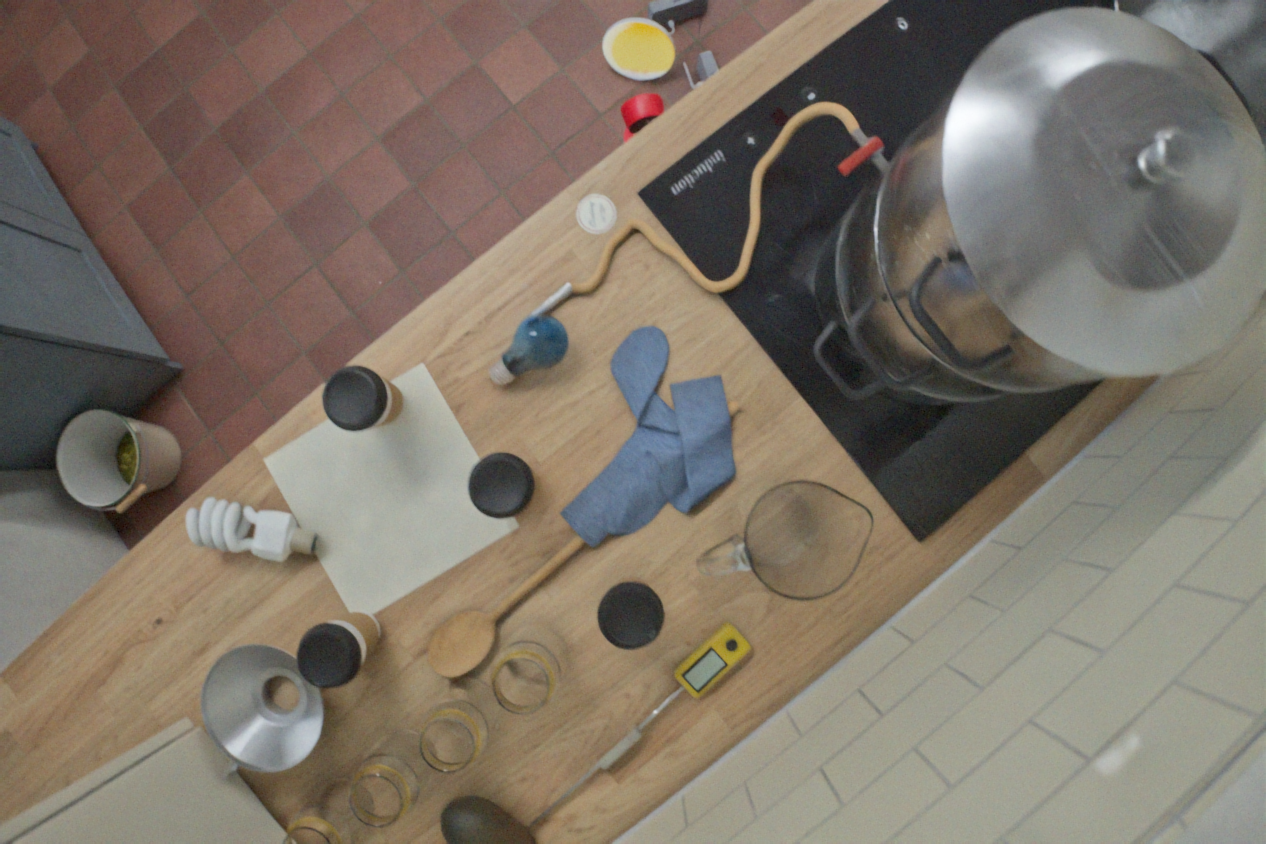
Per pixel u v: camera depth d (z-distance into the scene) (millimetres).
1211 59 486
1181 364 450
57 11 1742
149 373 1610
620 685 793
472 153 1734
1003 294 449
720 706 793
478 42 1744
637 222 798
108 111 1733
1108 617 528
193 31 1742
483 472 695
